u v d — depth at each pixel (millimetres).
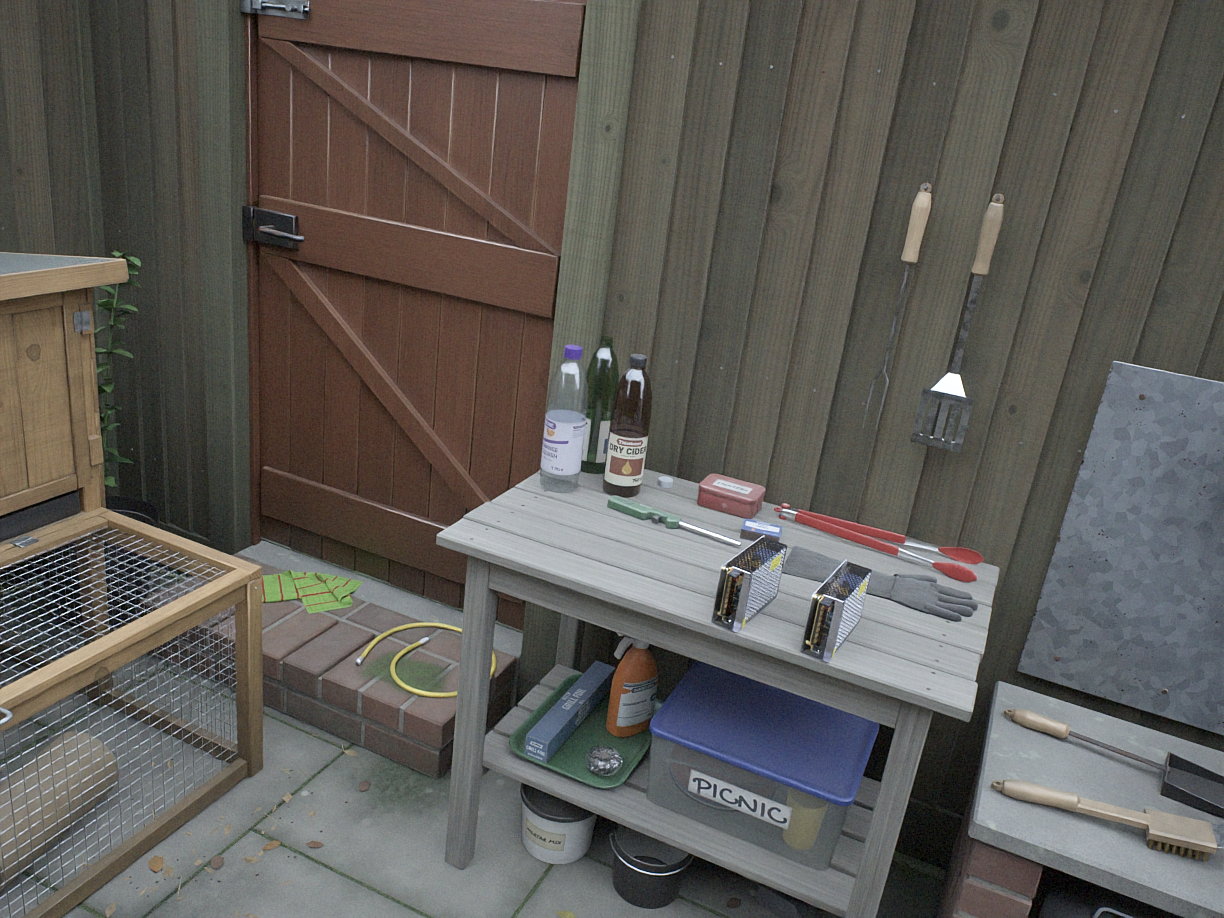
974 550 1907
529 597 1712
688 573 1686
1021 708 1838
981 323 1786
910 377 1865
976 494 1879
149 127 2467
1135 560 1761
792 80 1810
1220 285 1610
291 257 2443
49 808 1841
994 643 1944
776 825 1755
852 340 1895
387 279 2342
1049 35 1620
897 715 1485
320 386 2549
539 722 1945
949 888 1877
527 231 2157
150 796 2057
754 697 1936
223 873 1892
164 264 2586
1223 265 1601
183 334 2618
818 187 1831
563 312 2104
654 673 2015
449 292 2279
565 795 1863
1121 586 1784
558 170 2106
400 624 2488
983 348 1795
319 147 2344
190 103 2397
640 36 1906
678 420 2084
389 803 2121
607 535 1788
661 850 2046
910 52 1715
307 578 2610
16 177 2429
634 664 1983
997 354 1784
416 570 2587
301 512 2672
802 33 1780
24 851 1778
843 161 1809
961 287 1776
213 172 2395
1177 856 1507
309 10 2215
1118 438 1717
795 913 1933
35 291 1815
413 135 2229
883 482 1944
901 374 1873
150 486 2852
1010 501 1848
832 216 1844
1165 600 1759
